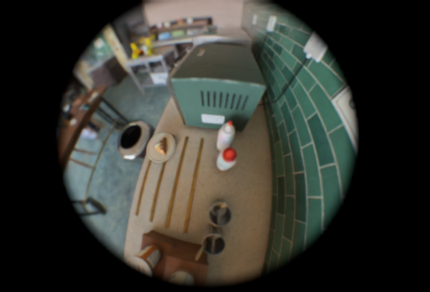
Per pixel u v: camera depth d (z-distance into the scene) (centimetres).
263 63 55.0
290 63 28.2
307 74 20.8
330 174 13.2
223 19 136.6
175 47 154.9
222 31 52.6
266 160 42.1
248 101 28.6
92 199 102.4
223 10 119.8
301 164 23.2
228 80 23.9
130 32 351.9
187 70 27.1
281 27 27.9
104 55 199.8
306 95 22.5
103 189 112.6
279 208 27.7
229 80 23.9
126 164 133.3
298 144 25.9
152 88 218.3
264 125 50.7
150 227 30.4
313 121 20.2
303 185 20.6
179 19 127.7
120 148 58.4
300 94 25.2
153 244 23.2
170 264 16.6
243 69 26.7
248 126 50.7
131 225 29.9
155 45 157.5
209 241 26.3
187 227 30.9
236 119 37.9
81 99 81.6
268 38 42.9
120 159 137.2
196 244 27.2
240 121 38.6
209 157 44.1
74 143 64.0
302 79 23.4
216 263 23.4
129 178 123.3
